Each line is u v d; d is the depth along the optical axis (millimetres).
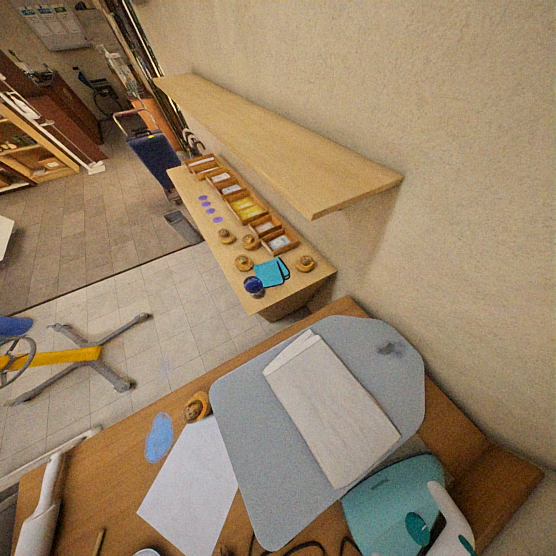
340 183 261
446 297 318
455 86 179
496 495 326
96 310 1508
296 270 627
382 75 223
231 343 1307
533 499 308
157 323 1418
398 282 400
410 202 280
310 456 341
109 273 1715
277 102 413
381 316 541
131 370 1242
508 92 156
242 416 379
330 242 558
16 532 366
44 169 2710
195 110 477
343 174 274
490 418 388
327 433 345
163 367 1242
